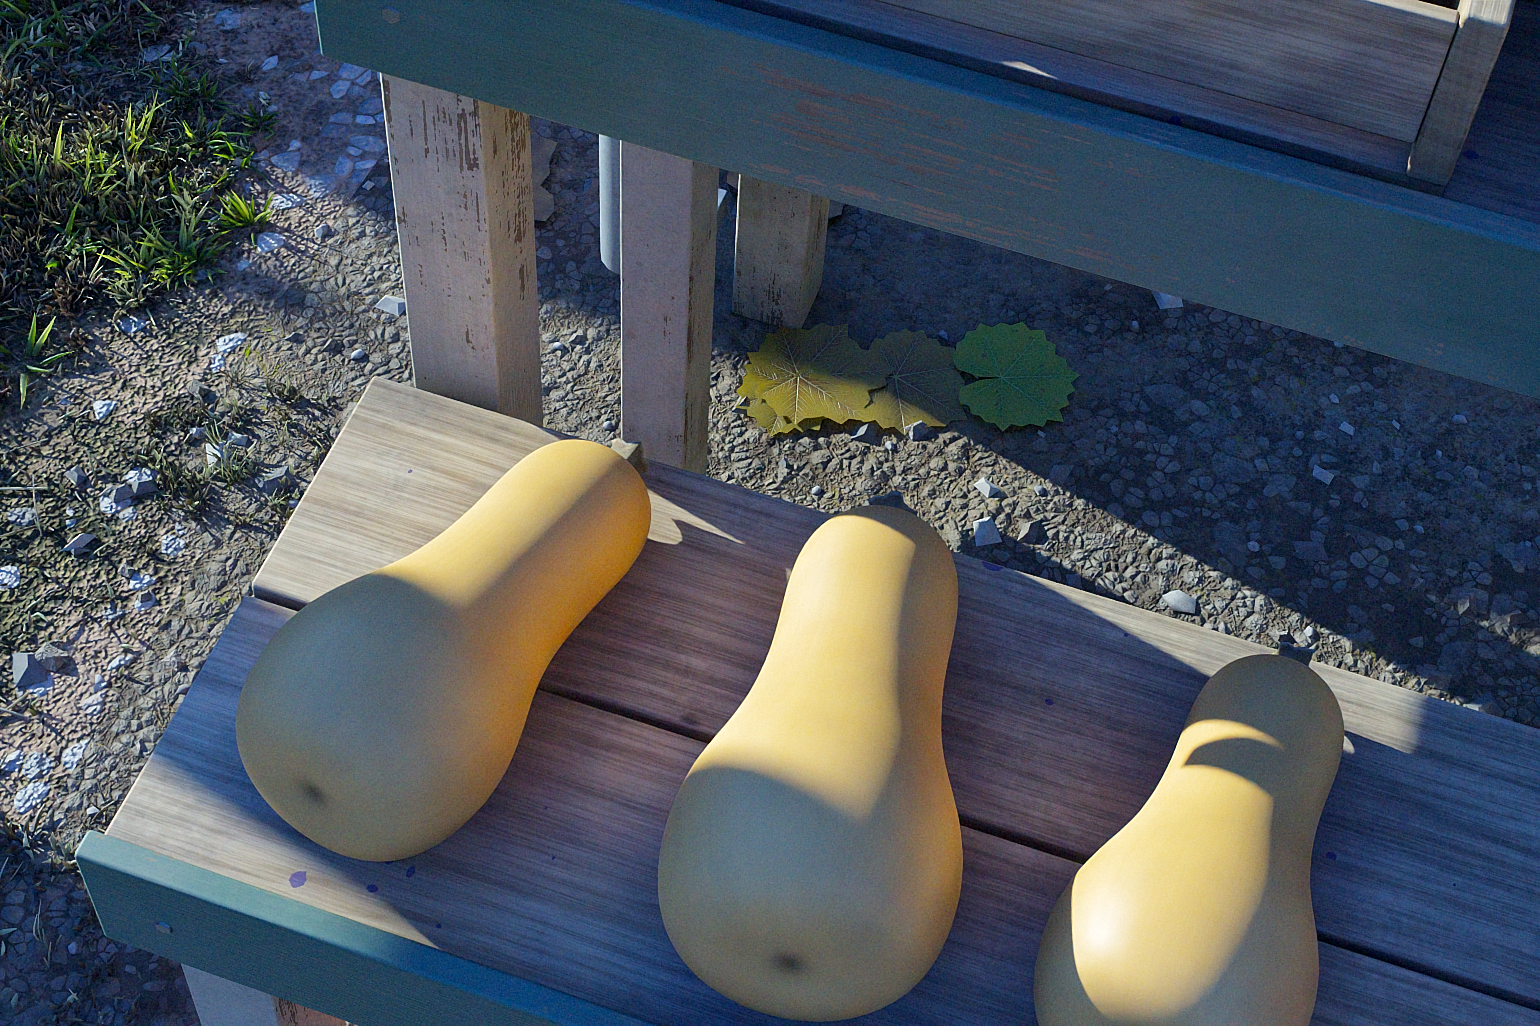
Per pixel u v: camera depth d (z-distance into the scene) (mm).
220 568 1483
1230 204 750
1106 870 784
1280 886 781
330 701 792
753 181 1521
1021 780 887
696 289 1295
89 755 1401
